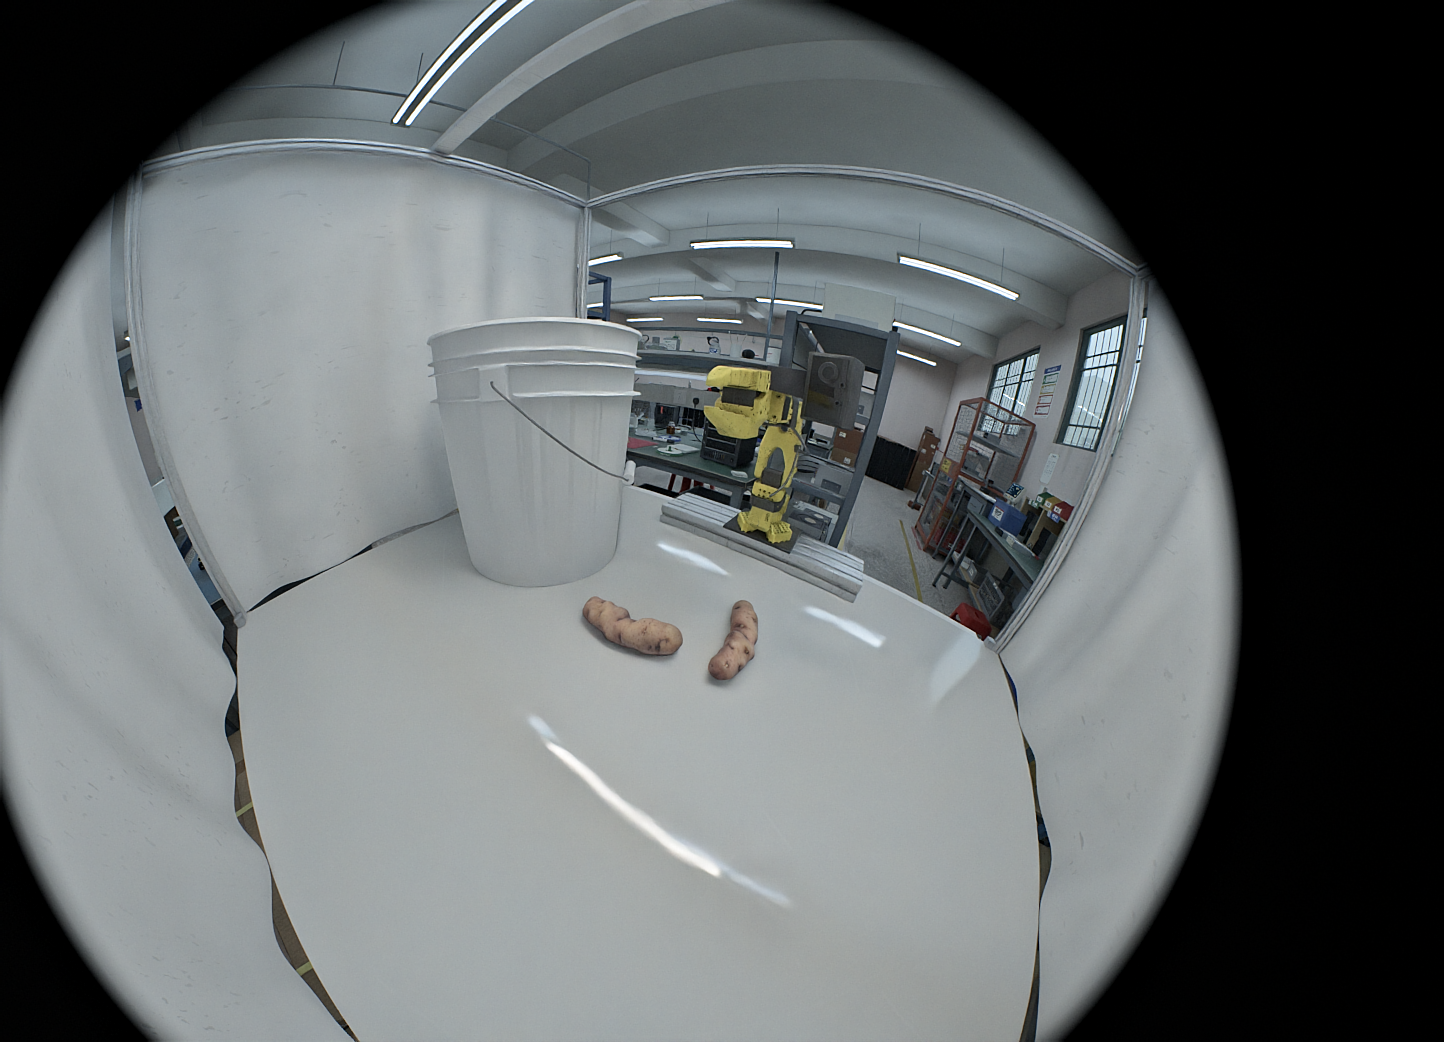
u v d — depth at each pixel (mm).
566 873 200
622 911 177
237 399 267
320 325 312
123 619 106
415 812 222
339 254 261
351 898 150
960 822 183
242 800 348
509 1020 105
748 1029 95
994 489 2143
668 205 2116
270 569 432
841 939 136
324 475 440
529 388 311
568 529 441
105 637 75
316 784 218
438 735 286
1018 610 334
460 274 437
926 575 2348
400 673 342
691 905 179
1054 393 988
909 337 3924
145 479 173
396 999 98
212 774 160
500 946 149
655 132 831
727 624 438
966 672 352
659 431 2238
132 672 99
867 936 131
